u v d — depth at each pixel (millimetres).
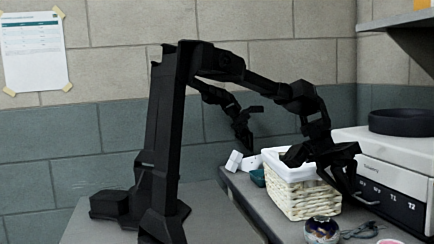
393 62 1191
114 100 1211
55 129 1181
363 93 1381
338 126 1432
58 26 1127
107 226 866
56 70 1148
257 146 1363
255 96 1327
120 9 1166
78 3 1132
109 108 1211
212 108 1296
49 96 1159
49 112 1167
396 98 1195
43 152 1184
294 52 1334
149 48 1209
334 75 1389
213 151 1325
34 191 1198
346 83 1408
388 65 1218
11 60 1111
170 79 467
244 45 1285
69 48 1149
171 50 496
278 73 1333
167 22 1208
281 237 739
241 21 1267
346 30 1369
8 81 1119
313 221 678
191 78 461
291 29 1316
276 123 1365
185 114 1277
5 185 1172
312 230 666
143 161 899
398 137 805
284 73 1339
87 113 1197
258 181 1058
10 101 1133
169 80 469
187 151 1301
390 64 1207
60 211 1230
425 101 1065
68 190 1224
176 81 460
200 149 1312
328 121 684
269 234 792
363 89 1379
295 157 645
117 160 1247
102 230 844
